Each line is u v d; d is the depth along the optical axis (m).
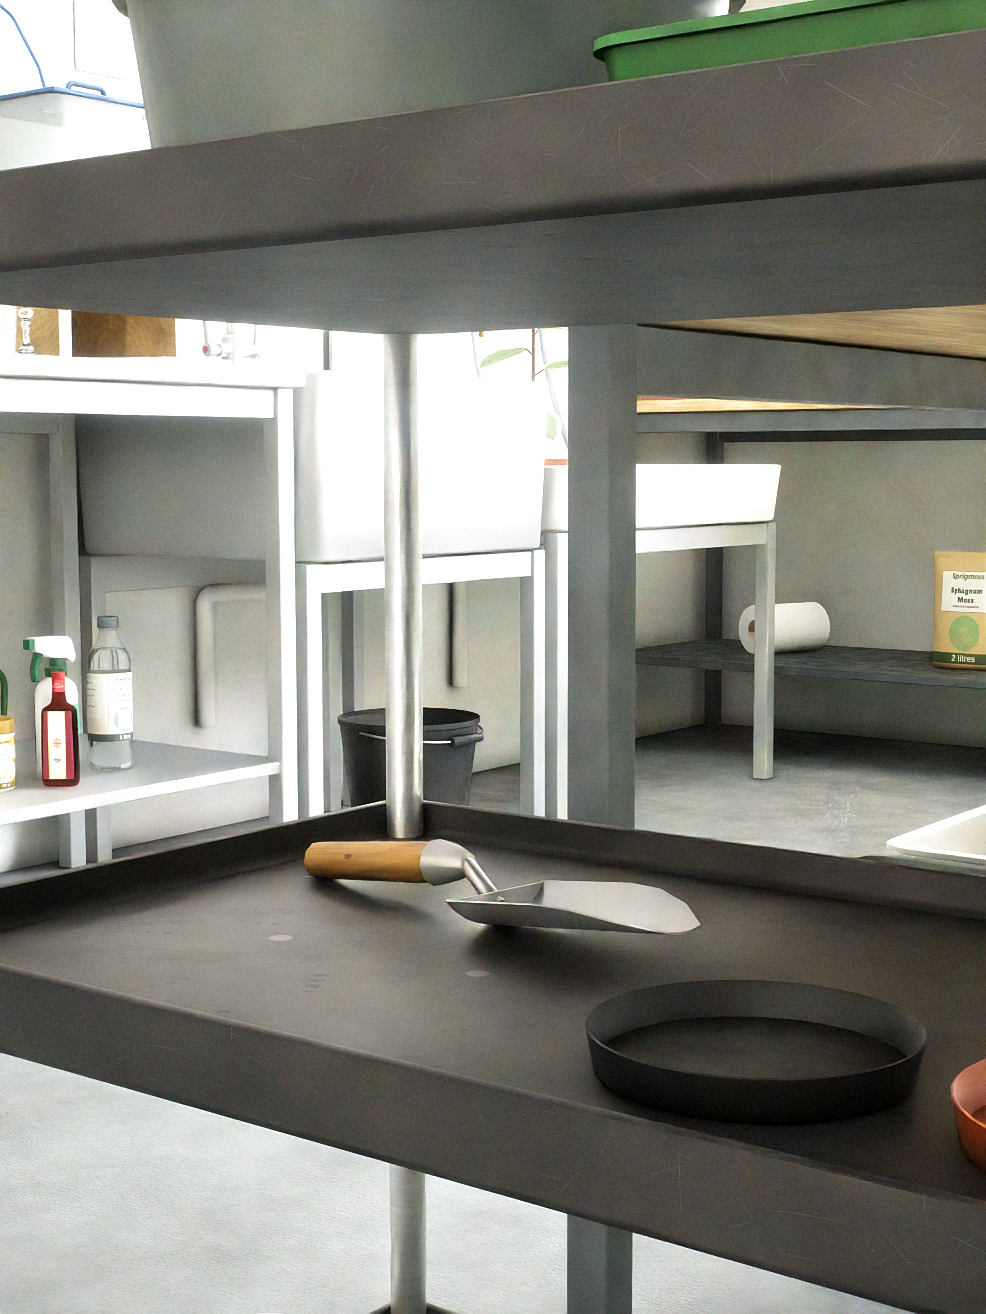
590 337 1.313
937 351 1.715
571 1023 0.850
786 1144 0.699
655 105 0.621
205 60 0.854
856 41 0.636
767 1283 1.756
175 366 2.930
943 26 0.617
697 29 0.665
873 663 4.743
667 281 0.882
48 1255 1.821
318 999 0.888
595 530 1.323
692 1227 0.647
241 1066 0.773
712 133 0.609
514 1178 0.692
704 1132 0.711
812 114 0.588
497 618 4.688
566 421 4.813
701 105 0.611
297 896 1.099
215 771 3.110
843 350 1.594
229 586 3.803
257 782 4.050
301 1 0.821
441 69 0.819
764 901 1.084
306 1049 0.750
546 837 1.220
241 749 4.006
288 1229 1.882
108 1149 2.102
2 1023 0.864
